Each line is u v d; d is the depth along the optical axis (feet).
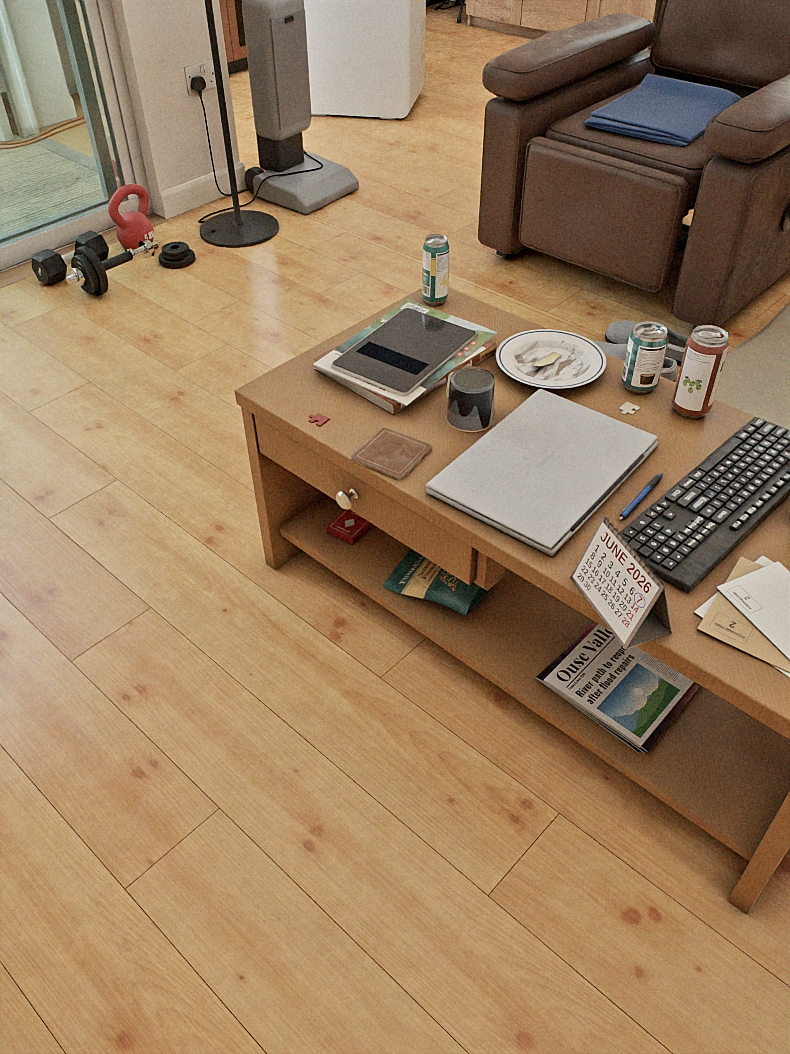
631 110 8.248
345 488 4.959
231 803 4.881
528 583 5.549
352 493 4.894
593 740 4.708
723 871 4.550
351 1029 4.041
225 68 10.115
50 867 4.631
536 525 4.216
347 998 4.137
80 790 4.957
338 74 12.447
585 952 4.269
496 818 4.788
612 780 4.943
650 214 7.744
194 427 7.424
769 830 3.929
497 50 15.174
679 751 4.649
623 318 8.593
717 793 4.468
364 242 9.897
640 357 4.928
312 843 4.702
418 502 4.482
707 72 8.758
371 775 4.992
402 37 11.949
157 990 4.178
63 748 5.159
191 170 10.416
